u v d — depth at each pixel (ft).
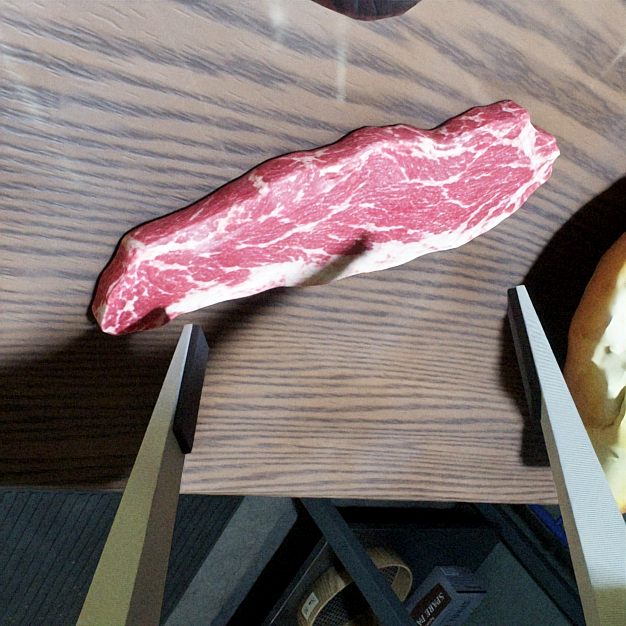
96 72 0.575
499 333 1.011
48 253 0.637
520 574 7.133
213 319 0.762
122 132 0.610
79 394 0.734
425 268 0.871
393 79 0.707
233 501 5.946
